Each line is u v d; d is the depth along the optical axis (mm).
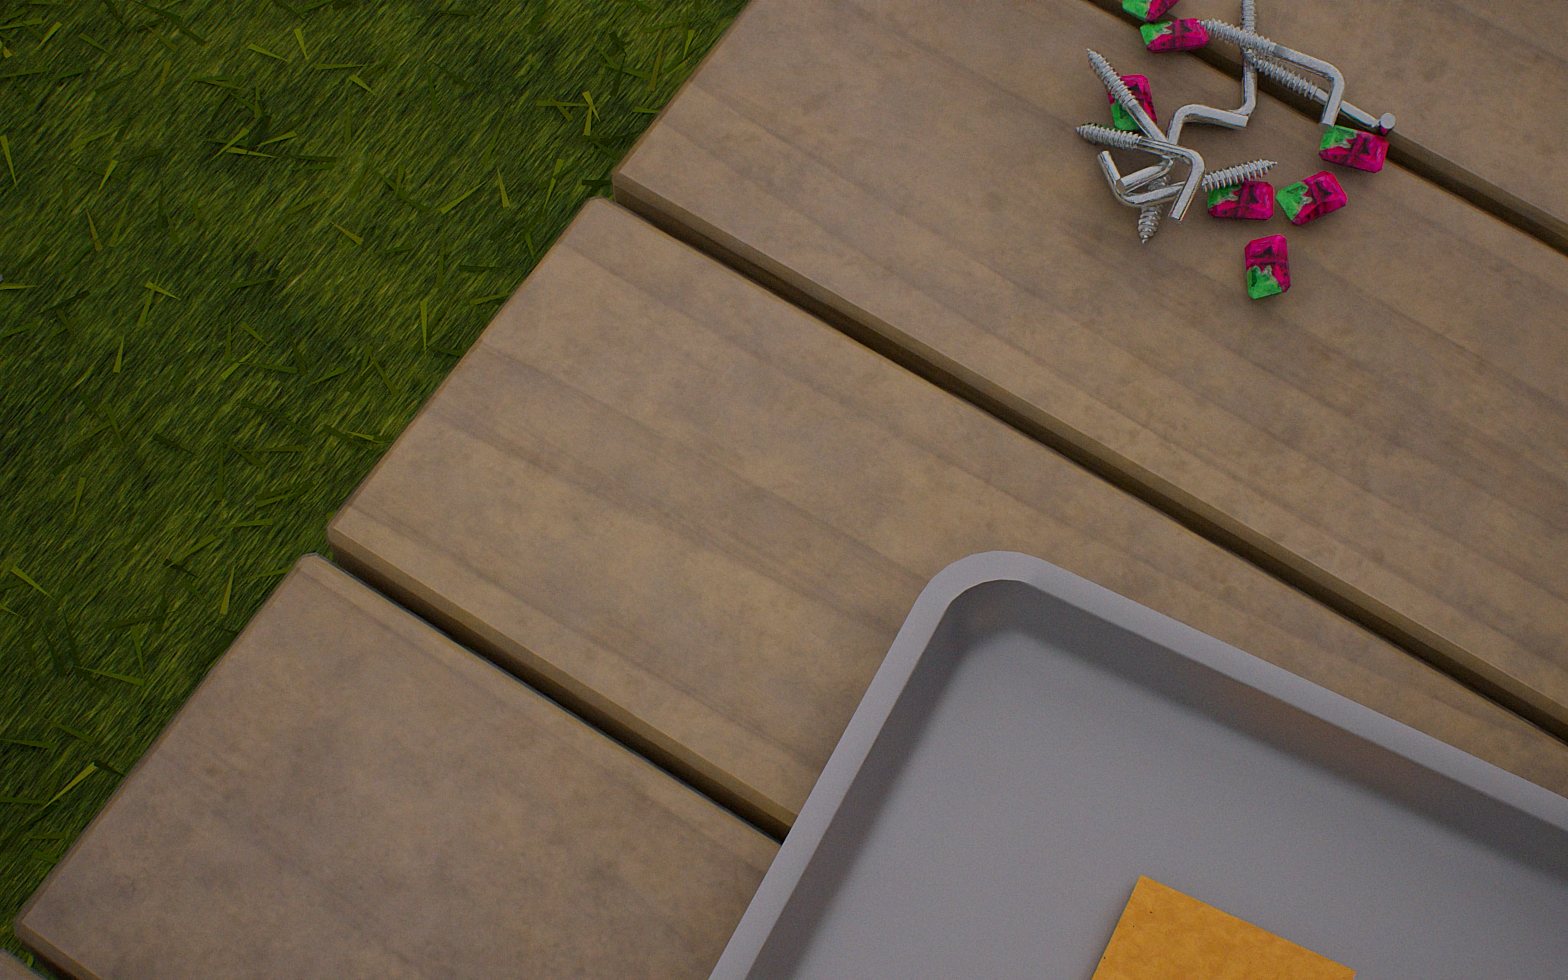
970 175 908
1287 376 875
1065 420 869
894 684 805
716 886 805
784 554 850
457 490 861
